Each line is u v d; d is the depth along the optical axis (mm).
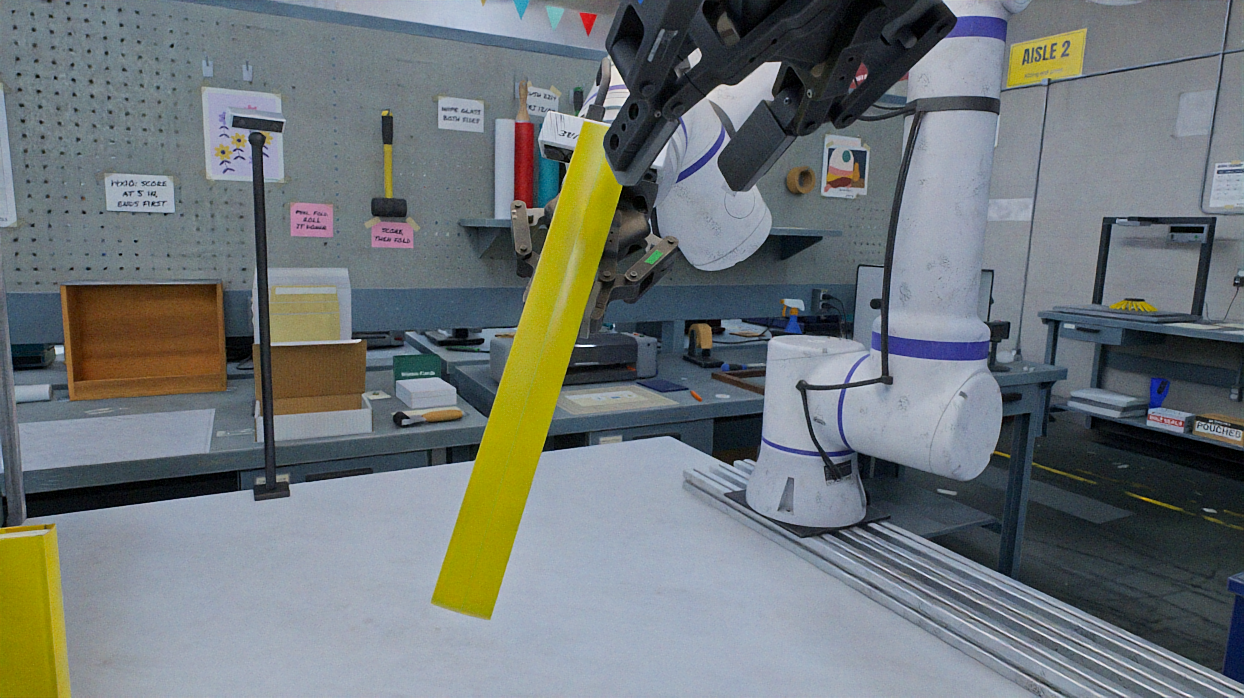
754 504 1213
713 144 669
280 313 1810
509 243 2488
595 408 1934
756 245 728
